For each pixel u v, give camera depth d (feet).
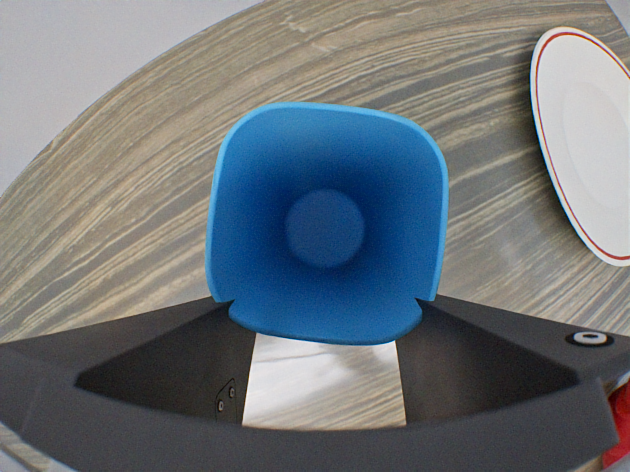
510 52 0.556
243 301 0.296
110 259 0.614
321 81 0.584
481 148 0.566
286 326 0.275
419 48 0.571
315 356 0.589
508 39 0.556
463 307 0.212
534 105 0.487
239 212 0.329
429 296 0.255
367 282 0.414
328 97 0.584
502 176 0.564
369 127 0.283
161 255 0.606
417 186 0.311
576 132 0.533
